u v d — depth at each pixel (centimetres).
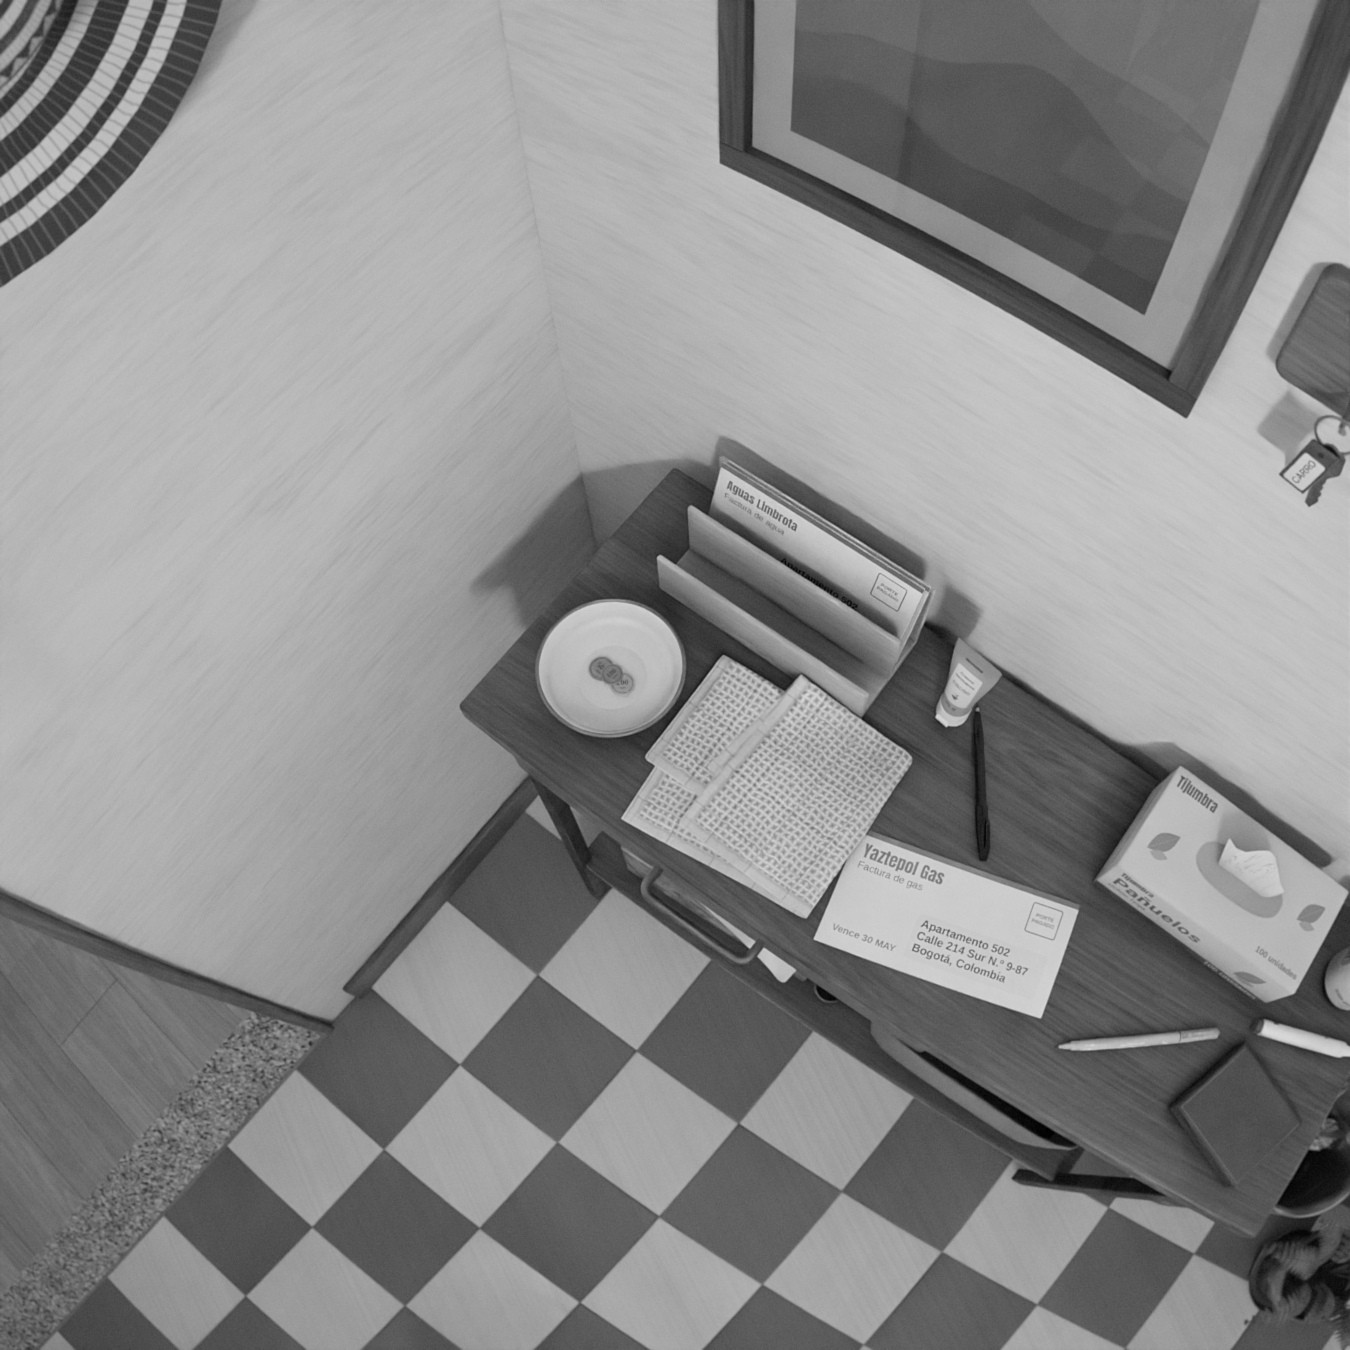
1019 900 92.9
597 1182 154.6
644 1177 154.9
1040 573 90.5
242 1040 165.8
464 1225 150.7
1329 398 55.2
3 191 46.7
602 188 90.6
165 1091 160.4
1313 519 64.5
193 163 65.3
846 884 94.6
